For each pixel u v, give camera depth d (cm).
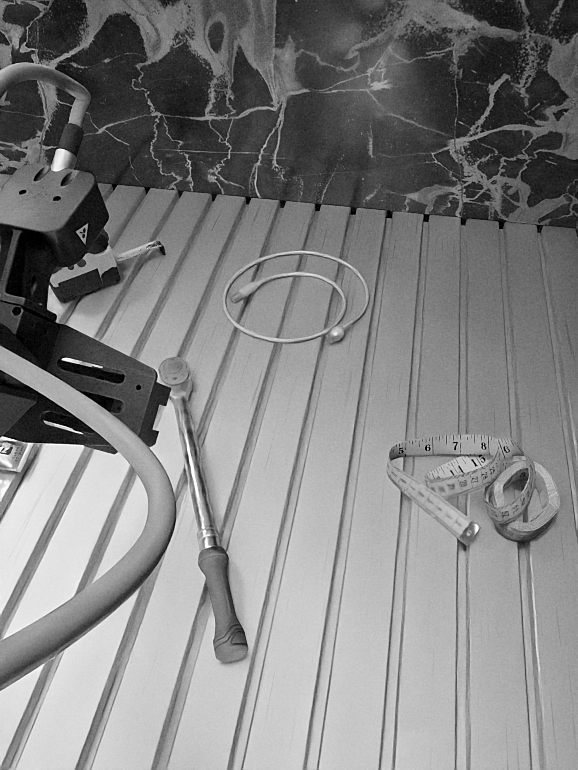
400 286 76.1
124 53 77.6
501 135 76.7
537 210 83.1
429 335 70.3
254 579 51.3
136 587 13.1
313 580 51.2
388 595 50.3
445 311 73.0
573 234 83.0
